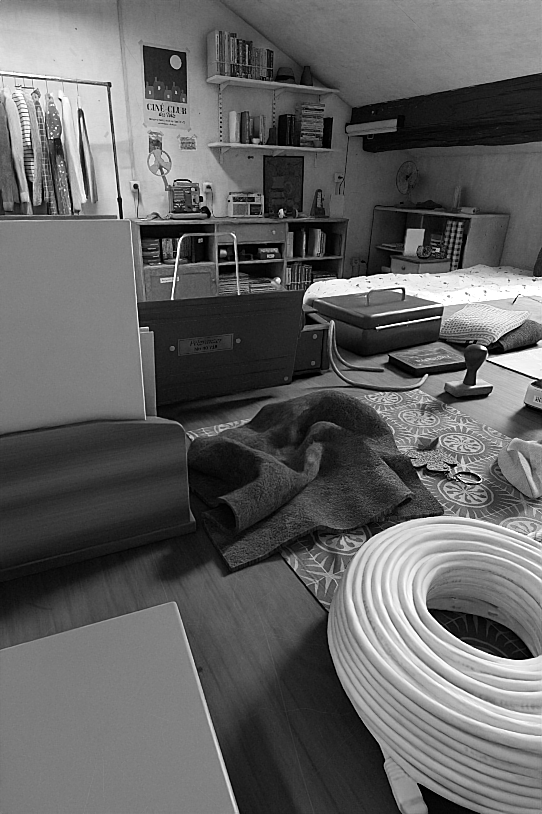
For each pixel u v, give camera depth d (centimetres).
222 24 362.1
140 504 37.8
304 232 423.7
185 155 386.0
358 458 48.2
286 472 42.4
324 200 456.2
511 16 252.0
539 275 344.1
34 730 24.0
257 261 410.4
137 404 34.9
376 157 463.2
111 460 35.3
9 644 31.0
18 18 309.6
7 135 292.0
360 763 25.1
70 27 323.0
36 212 355.4
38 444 32.6
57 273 28.6
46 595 34.7
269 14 344.9
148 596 34.8
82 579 36.1
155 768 22.6
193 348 58.3
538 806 21.1
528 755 20.6
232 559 37.8
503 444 56.2
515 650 31.3
